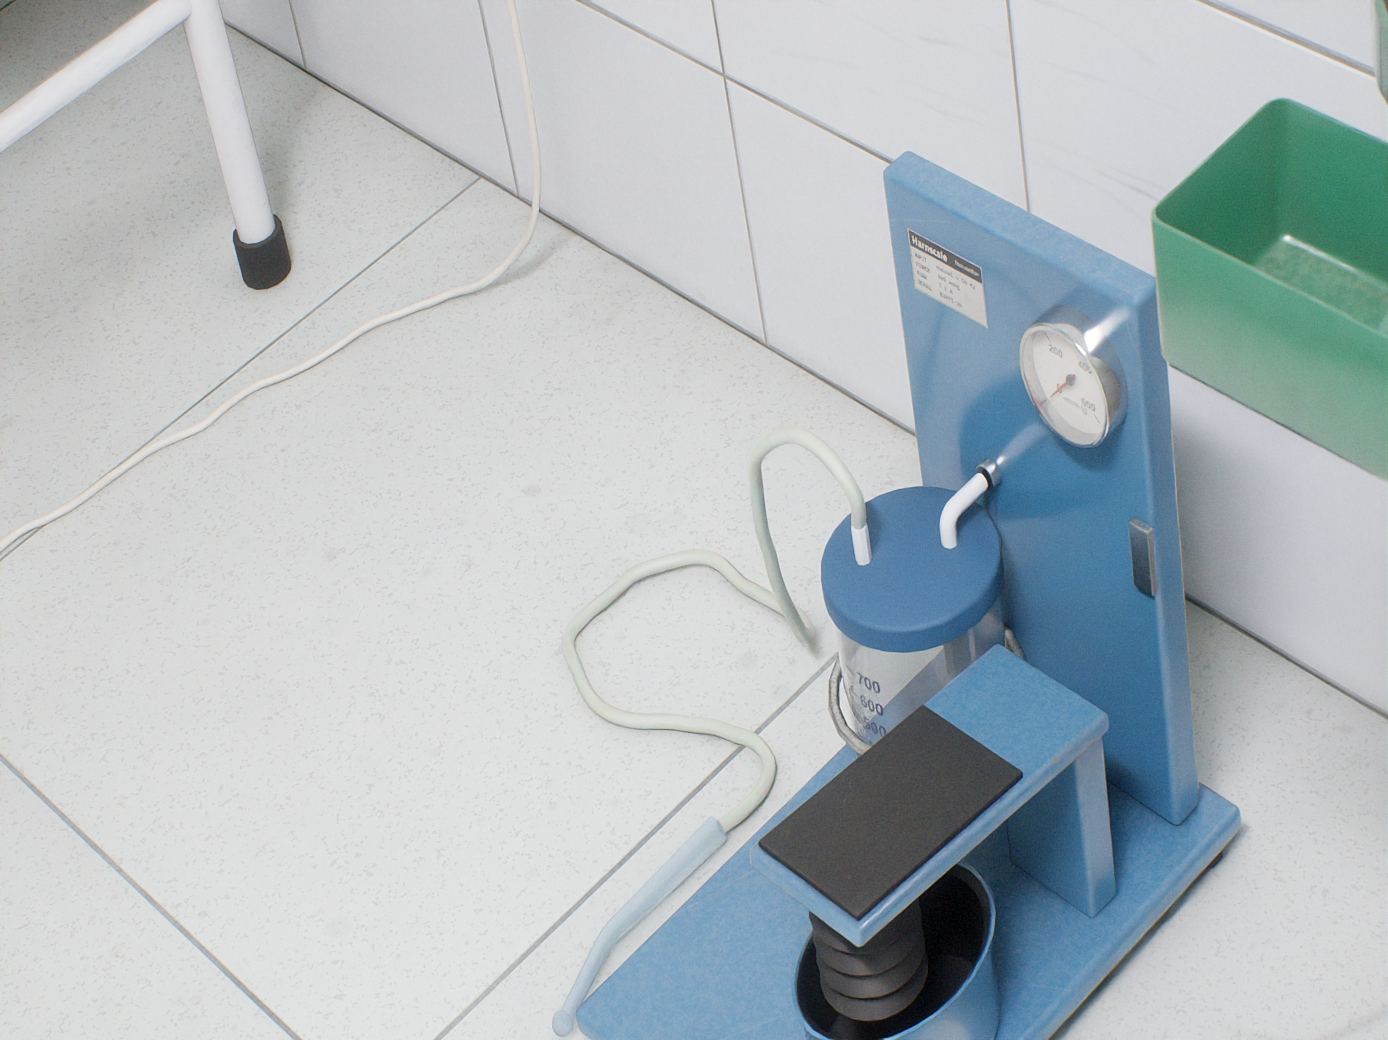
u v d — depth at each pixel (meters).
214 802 2.098
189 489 2.337
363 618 2.198
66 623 2.256
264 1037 1.944
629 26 2.265
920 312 1.831
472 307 2.426
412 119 2.595
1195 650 2.020
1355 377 1.149
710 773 2.029
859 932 1.654
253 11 2.734
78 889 2.066
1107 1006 1.833
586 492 2.246
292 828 2.067
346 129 2.633
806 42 2.101
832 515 2.178
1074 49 1.885
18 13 2.870
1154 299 1.680
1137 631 1.809
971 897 1.791
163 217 2.594
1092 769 1.783
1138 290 1.677
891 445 2.217
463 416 2.334
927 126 2.038
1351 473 1.866
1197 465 1.980
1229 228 1.244
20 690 2.215
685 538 2.191
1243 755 1.949
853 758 1.967
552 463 2.276
